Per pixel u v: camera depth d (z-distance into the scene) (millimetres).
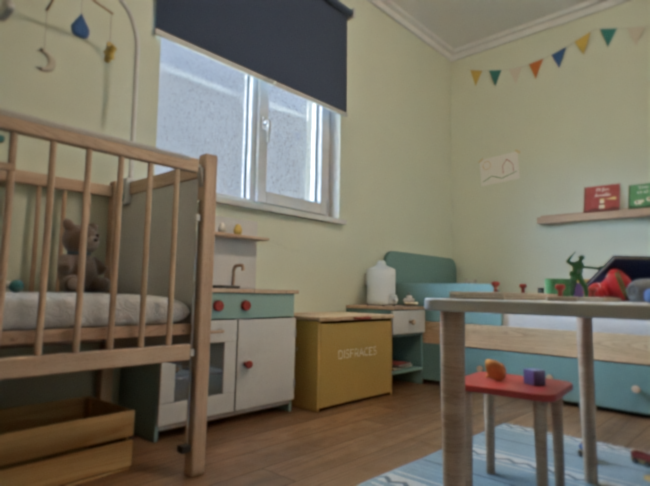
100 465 1408
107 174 1958
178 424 1802
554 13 3558
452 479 853
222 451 1648
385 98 3413
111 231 1902
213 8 2360
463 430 864
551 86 3579
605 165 3298
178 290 1567
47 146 1805
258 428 1928
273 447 1698
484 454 1659
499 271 3717
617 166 3250
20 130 1146
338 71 3026
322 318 2237
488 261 3781
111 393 1870
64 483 1335
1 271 1109
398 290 3159
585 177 3373
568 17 3522
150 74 2118
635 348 2272
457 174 4021
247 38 2503
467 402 1344
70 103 1871
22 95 1755
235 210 2411
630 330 2319
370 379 2492
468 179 3951
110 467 1429
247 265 2423
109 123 1976
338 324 2334
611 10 3361
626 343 2297
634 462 1619
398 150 3501
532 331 2580
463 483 856
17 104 1742
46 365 1161
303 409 2251
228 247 2345
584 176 3378
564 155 3476
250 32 2520
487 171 3848
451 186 4048
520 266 3615
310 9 2872
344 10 3052
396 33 3556
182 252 1570
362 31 3255
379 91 3364
